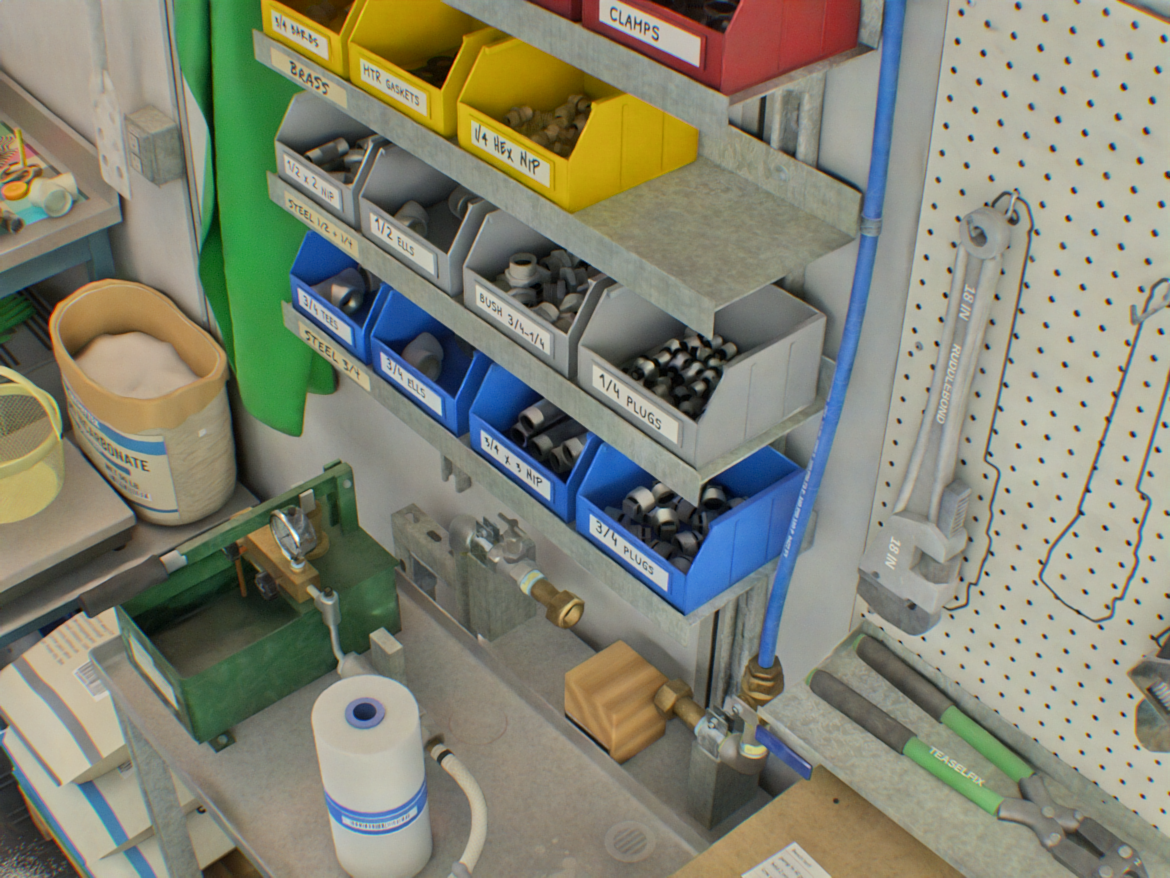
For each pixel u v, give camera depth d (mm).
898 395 1396
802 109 1339
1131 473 1214
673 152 1428
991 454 1339
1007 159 1181
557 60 1492
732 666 1843
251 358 2246
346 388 2357
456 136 1490
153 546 2677
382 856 1705
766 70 1176
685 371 1481
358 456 2428
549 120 1482
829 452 1454
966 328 1228
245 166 2016
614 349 1490
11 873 2627
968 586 1428
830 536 1603
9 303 3051
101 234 2787
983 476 1354
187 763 1877
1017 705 1440
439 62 1599
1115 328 1167
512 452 1632
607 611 2028
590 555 1585
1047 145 1144
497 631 2049
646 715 1867
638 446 1433
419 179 1703
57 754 2270
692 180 1428
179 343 2789
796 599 1695
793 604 1703
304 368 2238
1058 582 1332
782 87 1180
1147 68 1039
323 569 1954
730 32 1126
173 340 2807
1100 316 1174
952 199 1245
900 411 1403
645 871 1767
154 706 1948
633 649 2018
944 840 1386
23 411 2691
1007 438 1311
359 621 1976
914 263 1311
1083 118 1105
